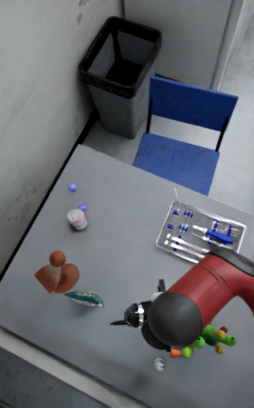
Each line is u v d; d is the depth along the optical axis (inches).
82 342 49.55
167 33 81.53
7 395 37.76
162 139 71.45
